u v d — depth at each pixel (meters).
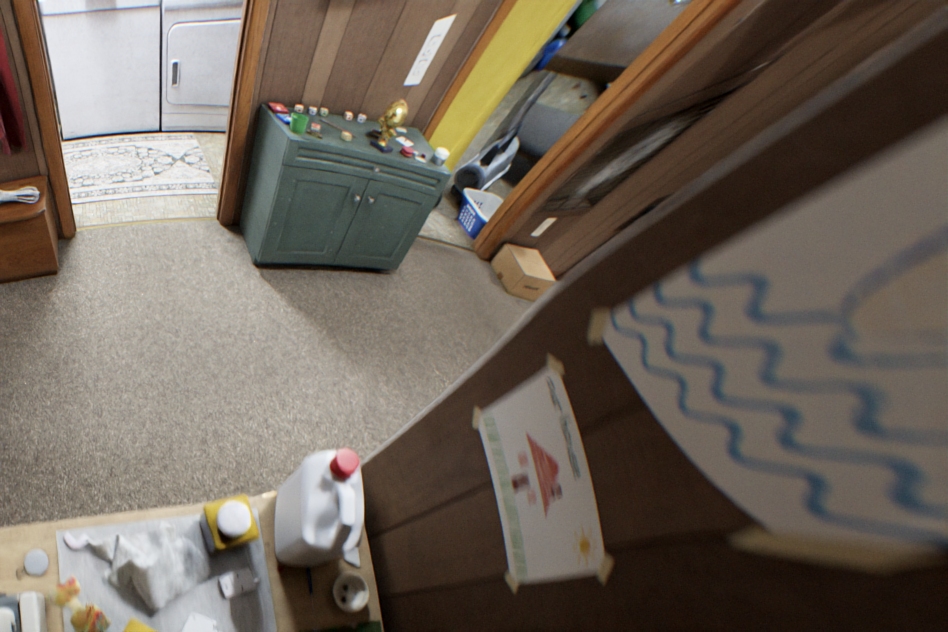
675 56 1.283
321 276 2.039
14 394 1.899
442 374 1.918
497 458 0.565
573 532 0.411
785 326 0.239
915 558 0.223
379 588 1.012
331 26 1.015
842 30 1.408
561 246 1.886
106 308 1.992
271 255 1.918
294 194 1.533
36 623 0.883
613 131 1.412
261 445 1.836
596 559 0.365
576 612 0.405
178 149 2.297
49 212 1.779
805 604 0.242
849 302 0.229
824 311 0.232
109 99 1.991
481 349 1.962
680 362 0.266
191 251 2.071
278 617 0.963
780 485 0.241
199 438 1.844
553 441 0.431
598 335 0.313
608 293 0.299
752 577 0.252
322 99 1.227
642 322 0.281
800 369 0.236
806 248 0.237
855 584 0.233
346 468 0.734
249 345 1.941
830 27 1.388
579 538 0.398
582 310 0.324
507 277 2.013
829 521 0.233
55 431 1.858
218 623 0.960
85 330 1.966
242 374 1.908
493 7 1.060
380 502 0.967
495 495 0.584
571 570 0.418
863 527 0.229
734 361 0.249
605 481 0.340
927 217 0.222
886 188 0.228
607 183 1.627
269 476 1.806
